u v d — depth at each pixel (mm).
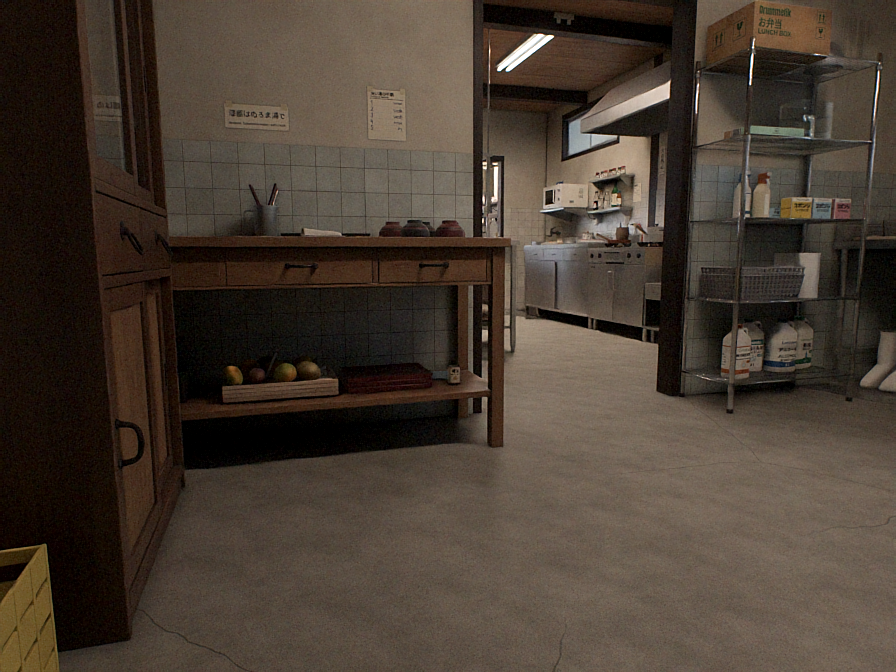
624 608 1222
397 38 2422
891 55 3187
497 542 1505
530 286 7054
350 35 2367
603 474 1968
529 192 7765
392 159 2475
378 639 1127
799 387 3237
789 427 2492
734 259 3052
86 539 1081
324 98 2369
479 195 2606
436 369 2652
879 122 3222
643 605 1232
